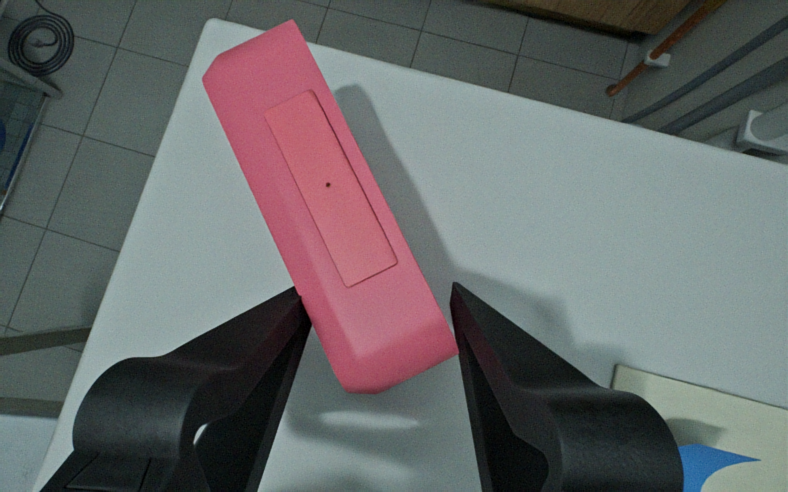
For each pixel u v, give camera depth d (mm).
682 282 179
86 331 847
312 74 120
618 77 1071
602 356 176
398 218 188
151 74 1130
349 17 1126
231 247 189
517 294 181
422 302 110
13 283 1073
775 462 166
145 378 67
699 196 183
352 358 110
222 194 193
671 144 187
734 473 166
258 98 119
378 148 192
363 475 175
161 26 1147
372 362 109
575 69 1081
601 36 1087
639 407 64
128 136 1110
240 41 202
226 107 122
